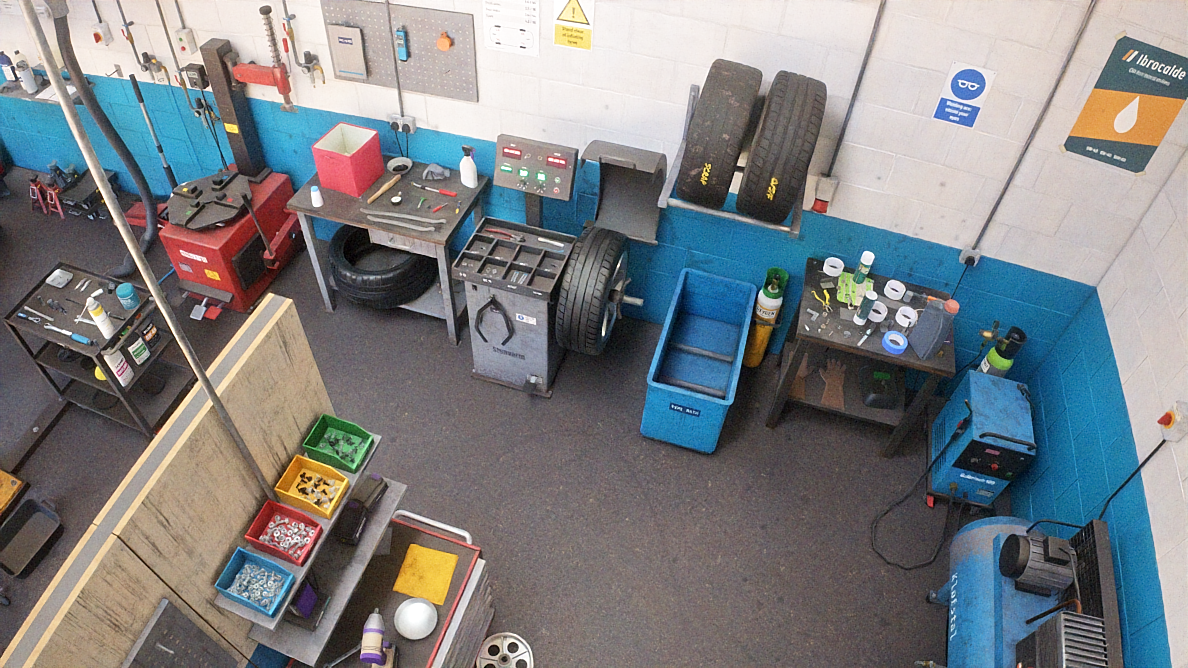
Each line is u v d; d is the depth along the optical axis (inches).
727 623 129.95
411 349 172.01
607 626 129.00
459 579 98.55
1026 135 116.35
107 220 200.99
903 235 139.91
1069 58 103.25
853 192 136.71
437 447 153.79
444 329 176.75
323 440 84.98
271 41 145.97
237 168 175.97
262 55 155.87
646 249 164.12
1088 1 96.81
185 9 151.94
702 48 125.44
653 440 157.26
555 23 130.28
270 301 73.52
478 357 161.74
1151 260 112.80
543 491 147.73
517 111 147.66
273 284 185.14
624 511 145.32
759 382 169.29
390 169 161.00
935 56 112.56
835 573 137.10
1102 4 96.22
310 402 82.49
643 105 137.66
